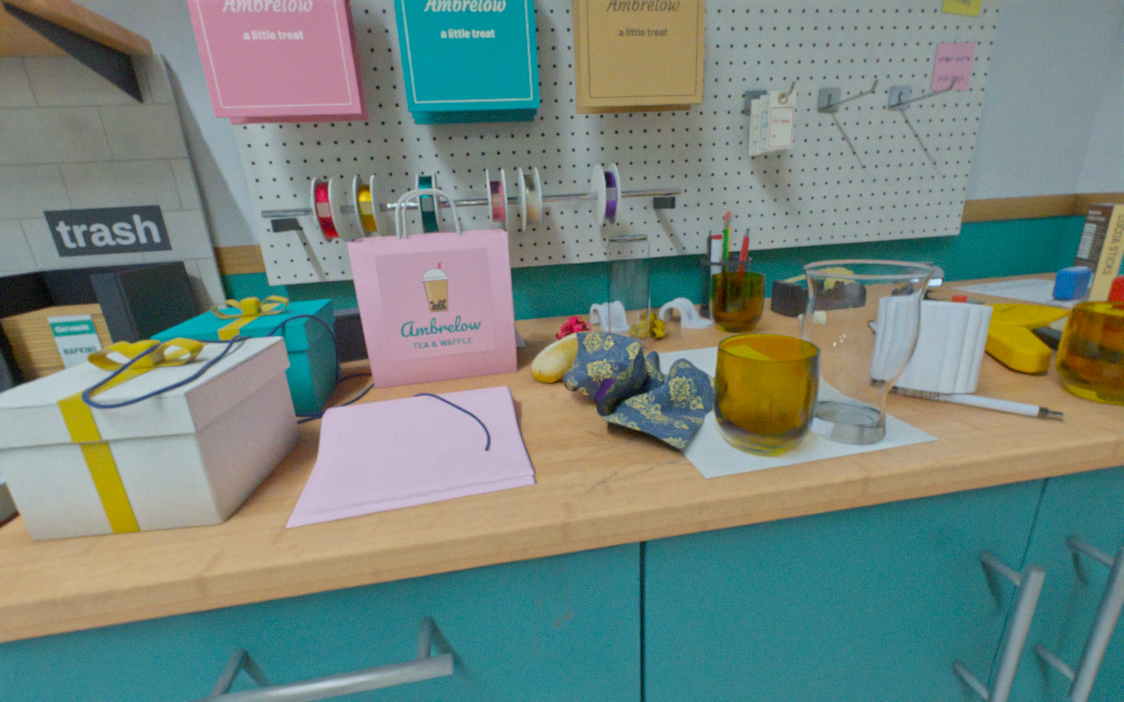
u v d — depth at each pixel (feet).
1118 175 3.162
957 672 1.524
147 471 1.074
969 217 3.291
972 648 1.531
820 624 1.388
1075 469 1.295
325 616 1.117
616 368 1.553
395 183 2.556
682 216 2.854
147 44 2.248
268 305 1.951
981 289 3.065
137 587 0.964
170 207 2.462
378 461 1.358
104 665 1.063
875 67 2.786
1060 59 3.094
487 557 1.076
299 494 1.233
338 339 2.253
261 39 1.972
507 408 1.555
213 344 1.394
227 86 1.998
